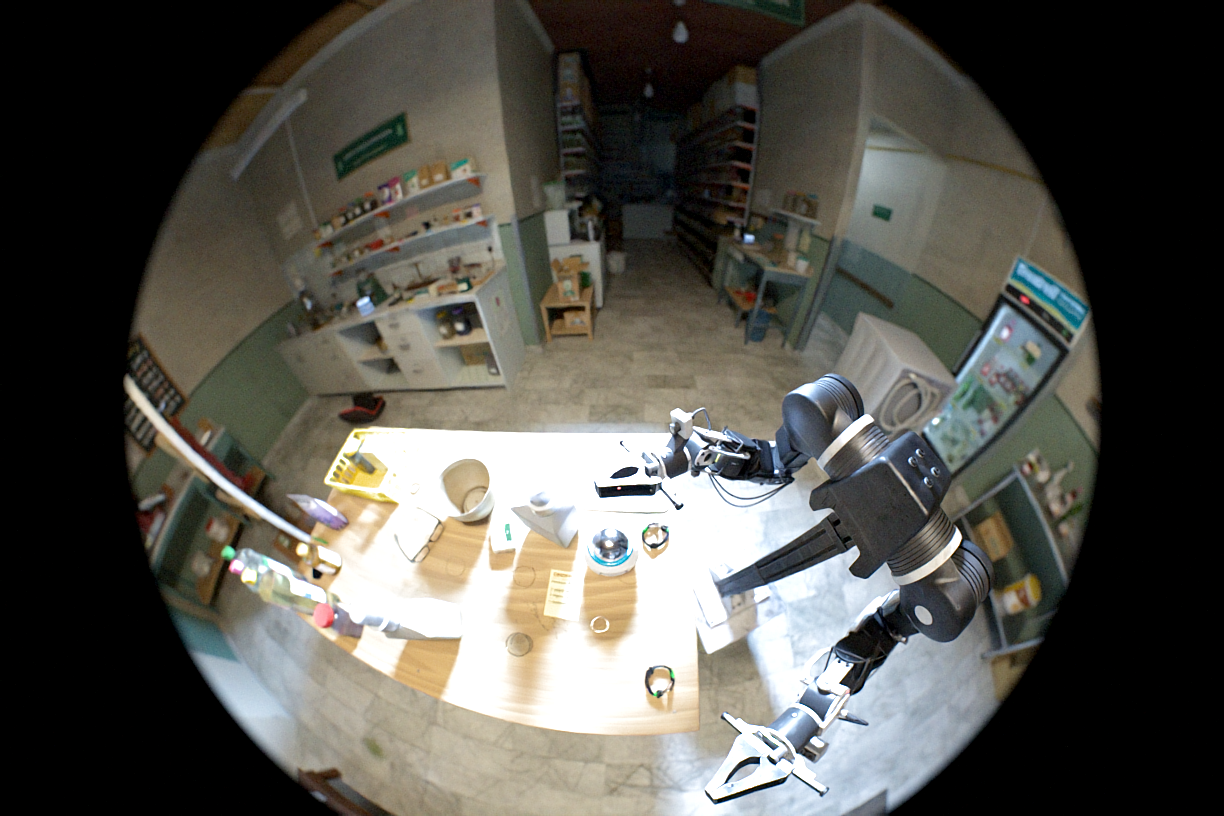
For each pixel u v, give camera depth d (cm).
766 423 181.9
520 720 28.8
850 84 61.1
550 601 47.2
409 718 54.3
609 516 61.5
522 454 74.6
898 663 54.7
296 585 27.5
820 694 16.1
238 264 87.3
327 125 67.2
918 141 63.6
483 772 42.8
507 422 190.4
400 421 193.7
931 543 14.2
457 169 119.6
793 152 160.8
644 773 48.3
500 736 58.5
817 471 150.0
